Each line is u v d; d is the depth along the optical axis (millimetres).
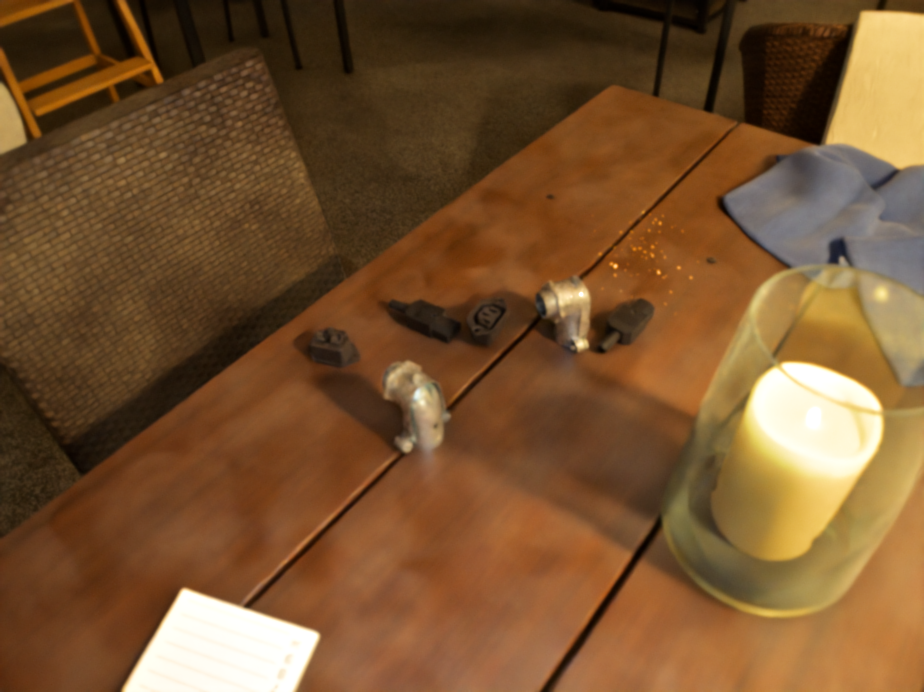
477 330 619
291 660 440
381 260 734
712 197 791
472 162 2300
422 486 537
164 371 761
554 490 529
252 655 443
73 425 701
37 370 658
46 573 496
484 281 703
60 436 698
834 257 701
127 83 2881
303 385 615
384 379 541
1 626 468
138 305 715
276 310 849
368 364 629
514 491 530
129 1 3628
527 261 722
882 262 672
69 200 635
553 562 488
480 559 492
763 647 439
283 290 848
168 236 717
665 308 665
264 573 491
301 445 569
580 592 472
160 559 501
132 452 570
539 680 432
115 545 510
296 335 660
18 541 515
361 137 2451
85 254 660
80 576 493
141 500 537
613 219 768
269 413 594
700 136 887
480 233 759
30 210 613
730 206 763
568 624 456
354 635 457
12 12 1949
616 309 666
